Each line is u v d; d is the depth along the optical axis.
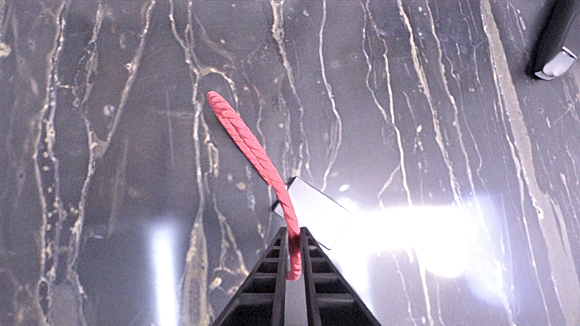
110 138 0.216
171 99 0.227
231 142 0.225
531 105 0.260
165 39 0.238
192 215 0.210
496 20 0.278
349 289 0.073
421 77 0.255
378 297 0.210
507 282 0.222
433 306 0.212
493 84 0.261
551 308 0.221
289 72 0.243
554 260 0.229
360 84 0.247
